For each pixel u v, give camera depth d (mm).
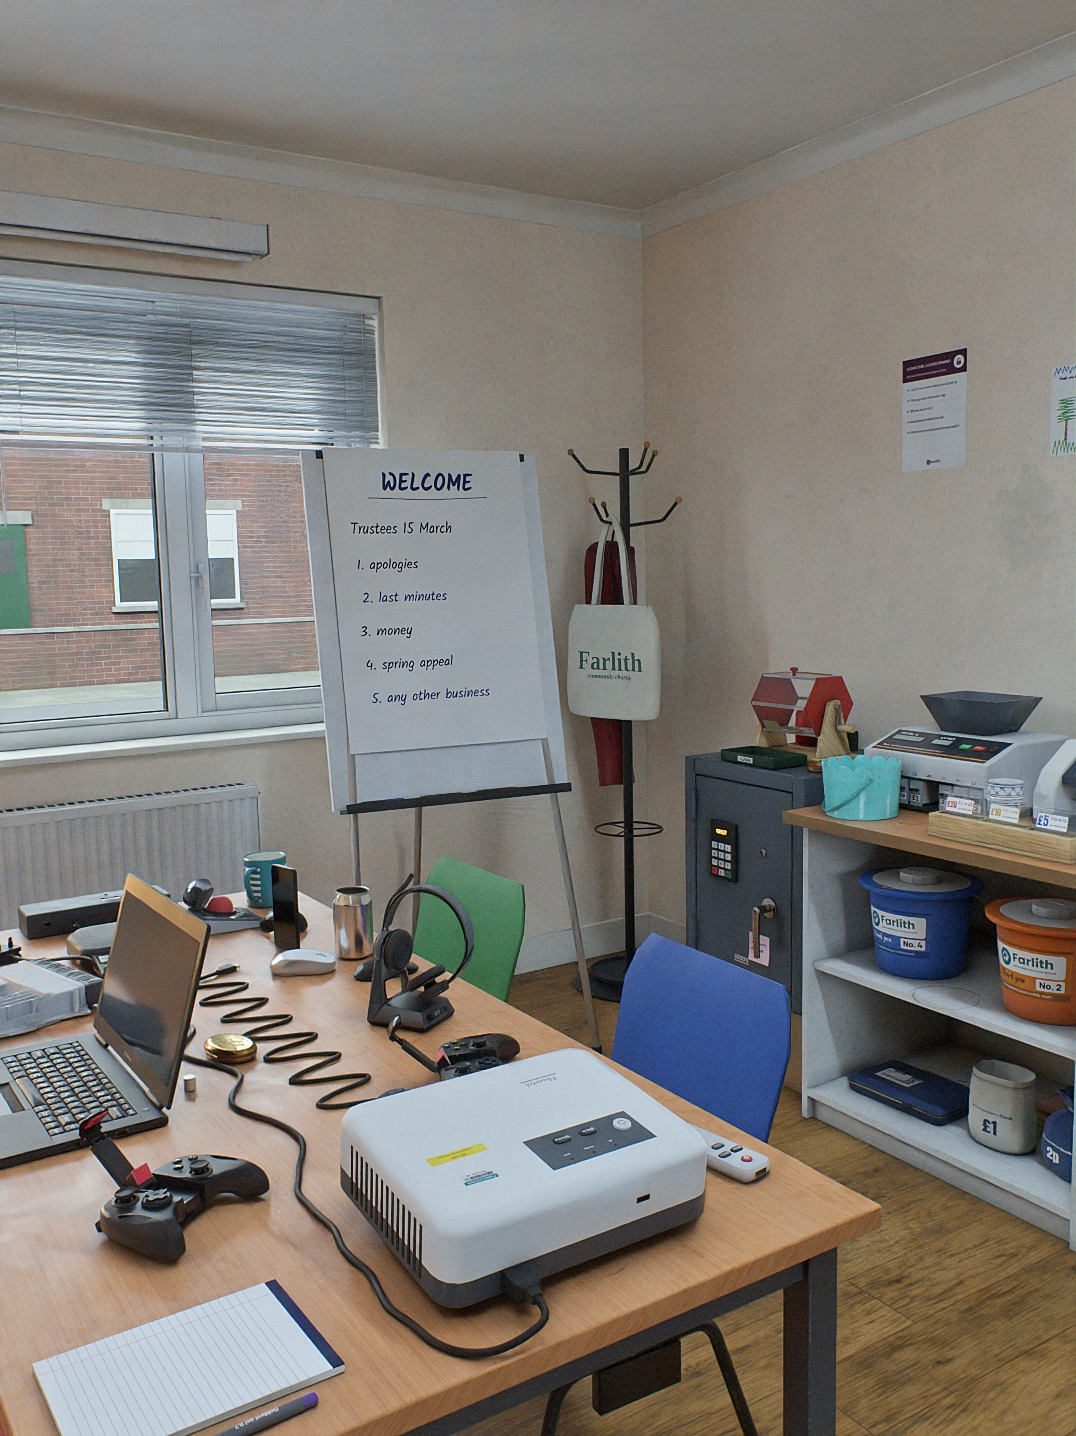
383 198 3745
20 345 3291
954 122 3179
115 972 1709
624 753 4031
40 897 3305
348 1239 1213
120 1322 1086
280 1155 1390
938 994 2809
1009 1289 2358
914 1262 2455
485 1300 1107
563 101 3173
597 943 4413
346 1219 1250
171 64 2891
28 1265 1179
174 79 2978
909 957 2904
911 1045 3289
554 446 4154
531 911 4270
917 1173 2810
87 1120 1279
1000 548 3168
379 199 3744
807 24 2749
